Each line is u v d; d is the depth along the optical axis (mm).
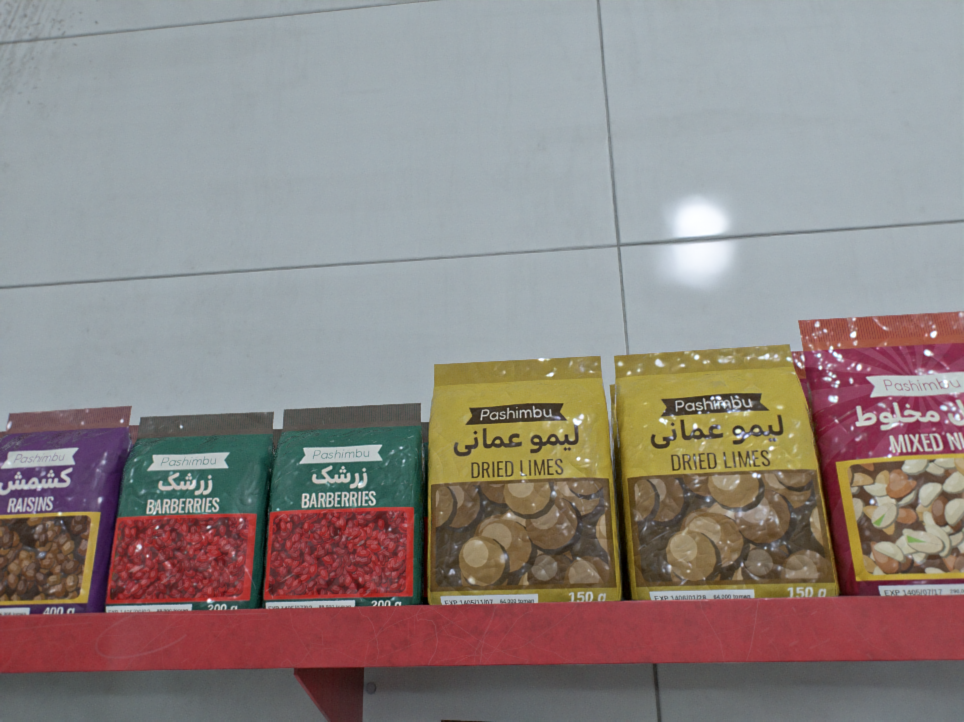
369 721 635
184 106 866
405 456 529
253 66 873
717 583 469
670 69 807
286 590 505
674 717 610
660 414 509
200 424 576
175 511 533
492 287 750
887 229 722
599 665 628
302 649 473
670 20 827
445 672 640
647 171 770
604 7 843
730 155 766
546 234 762
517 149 798
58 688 673
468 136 810
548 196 776
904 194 731
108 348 777
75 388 766
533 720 621
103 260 812
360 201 799
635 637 454
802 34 802
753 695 608
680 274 731
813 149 757
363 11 881
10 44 927
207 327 771
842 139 757
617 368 554
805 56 793
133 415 749
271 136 839
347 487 523
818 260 720
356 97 843
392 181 803
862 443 498
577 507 492
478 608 469
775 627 447
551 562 483
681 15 827
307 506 521
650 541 485
